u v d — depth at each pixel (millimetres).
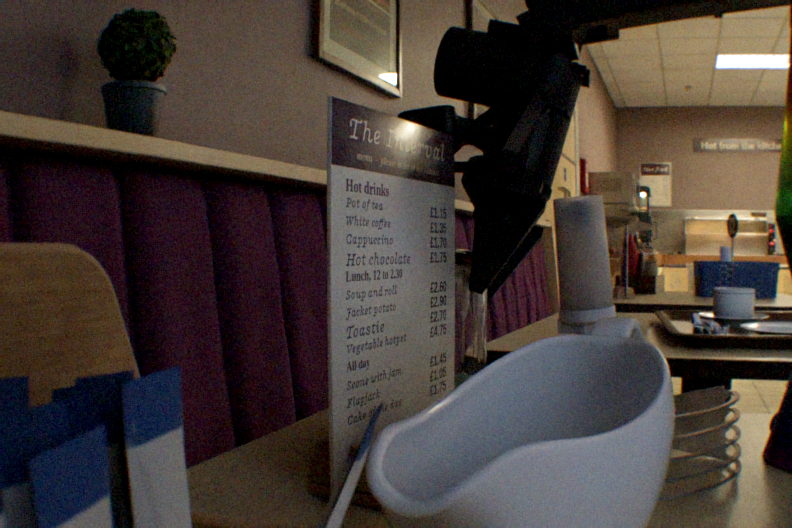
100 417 112
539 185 471
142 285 1004
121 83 963
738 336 917
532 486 162
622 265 2088
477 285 505
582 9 508
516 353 294
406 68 2299
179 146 1021
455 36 547
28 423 94
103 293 151
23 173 813
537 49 524
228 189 1225
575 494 174
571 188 5633
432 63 2532
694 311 1340
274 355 1301
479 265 506
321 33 1705
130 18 967
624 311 1870
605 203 6332
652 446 210
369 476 161
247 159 1189
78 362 142
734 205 8995
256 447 482
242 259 1223
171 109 1243
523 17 516
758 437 474
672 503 355
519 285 3169
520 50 531
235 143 1438
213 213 1194
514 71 529
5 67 885
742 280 2046
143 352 998
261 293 1285
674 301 1920
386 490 157
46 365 132
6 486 88
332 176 351
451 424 255
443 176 463
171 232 1059
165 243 1038
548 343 304
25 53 917
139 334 997
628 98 8933
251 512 355
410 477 210
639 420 207
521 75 526
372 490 158
